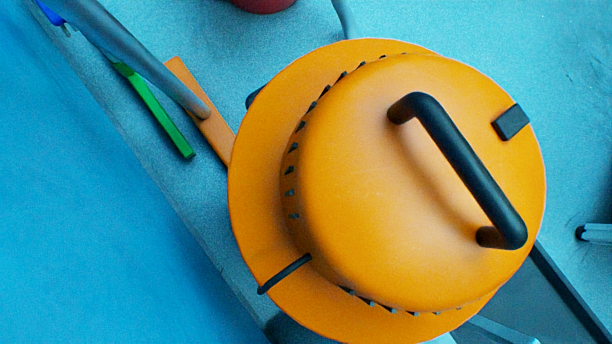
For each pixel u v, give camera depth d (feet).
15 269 0.568
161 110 2.512
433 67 1.013
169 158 2.650
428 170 0.947
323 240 0.940
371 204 0.918
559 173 3.118
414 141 0.949
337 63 1.300
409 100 0.834
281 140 1.222
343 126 0.951
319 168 0.940
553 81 3.197
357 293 1.018
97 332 0.656
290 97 1.259
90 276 0.766
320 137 0.953
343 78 1.018
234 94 2.766
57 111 1.353
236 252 2.657
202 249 2.302
